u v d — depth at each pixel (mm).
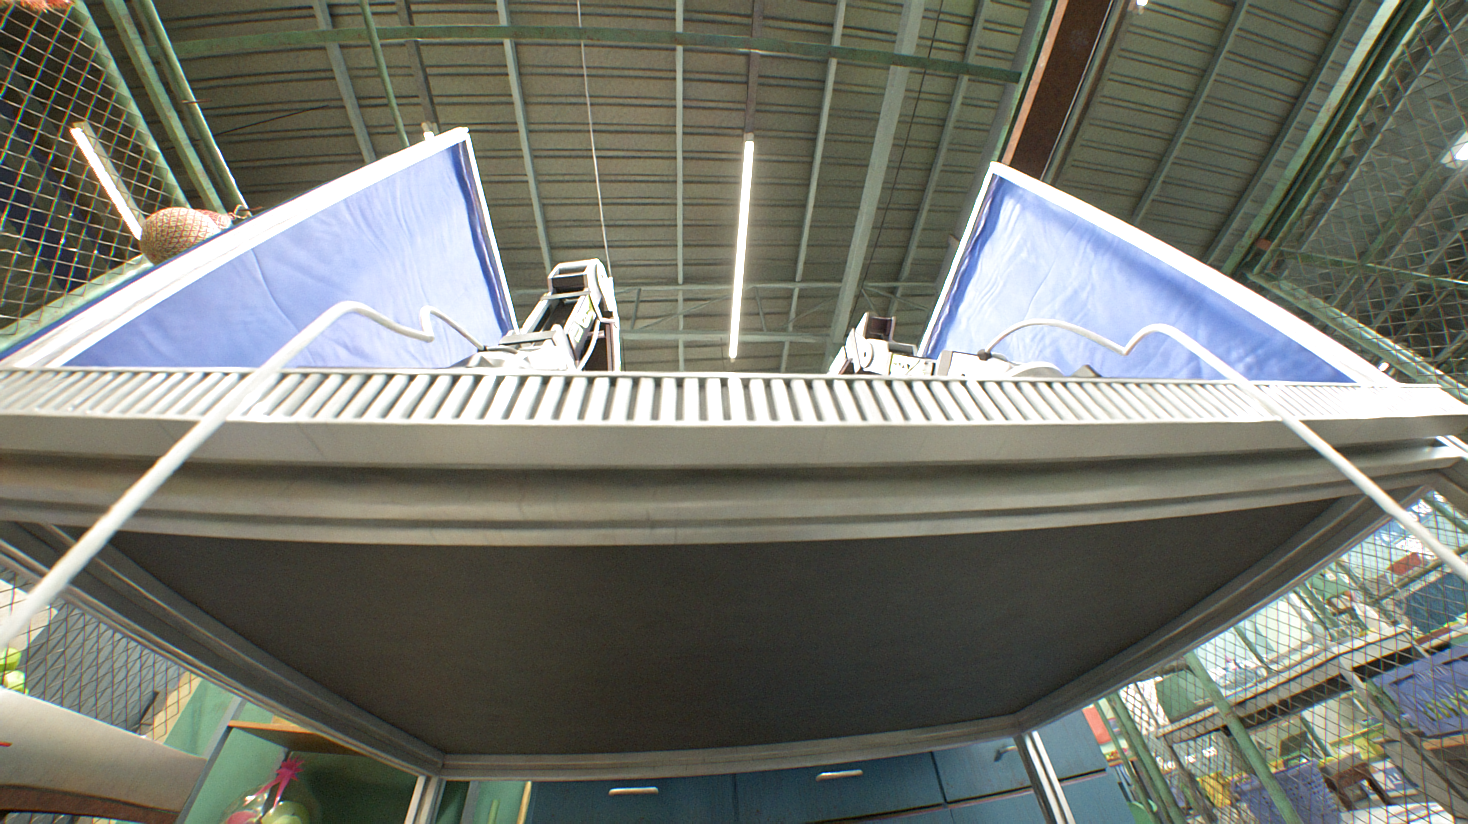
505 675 503
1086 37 1241
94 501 203
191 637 366
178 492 205
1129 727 2245
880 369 708
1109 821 880
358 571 333
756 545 340
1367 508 384
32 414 183
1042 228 954
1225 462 294
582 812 886
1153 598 520
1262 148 3851
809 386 256
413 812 721
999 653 590
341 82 2863
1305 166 1484
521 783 1385
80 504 215
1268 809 1598
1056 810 778
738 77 3425
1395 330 5036
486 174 3526
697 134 3635
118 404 200
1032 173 1516
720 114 3558
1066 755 1000
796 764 841
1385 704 2275
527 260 4053
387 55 2884
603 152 3610
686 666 512
